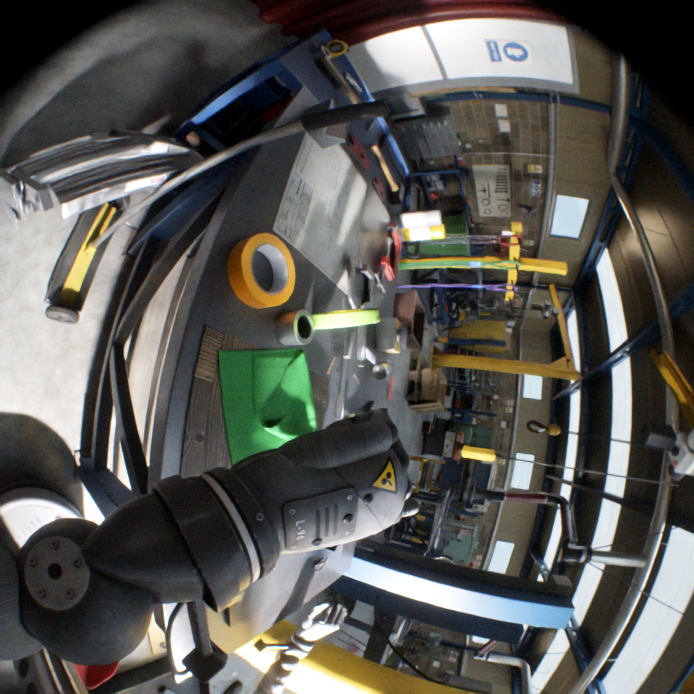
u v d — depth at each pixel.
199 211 0.472
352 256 0.606
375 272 0.736
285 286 0.390
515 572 9.176
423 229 0.890
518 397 9.842
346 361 0.649
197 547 0.083
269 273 0.393
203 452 0.344
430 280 3.697
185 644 0.321
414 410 4.789
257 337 0.401
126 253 0.717
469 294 4.474
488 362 5.033
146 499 0.091
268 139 0.274
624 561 1.843
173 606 0.308
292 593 0.591
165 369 0.384
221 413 0.362
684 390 1.043
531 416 9.565
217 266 0.309
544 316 5.285
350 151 0.507
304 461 0.131
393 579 0.832
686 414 0.949
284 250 0.370
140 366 0.827
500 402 10.230
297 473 0.127
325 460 0.134
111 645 0.053
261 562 0.105
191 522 0.087
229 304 0.342
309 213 0.438
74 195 0.260
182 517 0.086
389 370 0.797
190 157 0.417
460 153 2.923
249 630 0.462
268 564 0.108
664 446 0.945
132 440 0.514
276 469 0.125
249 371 0.393
